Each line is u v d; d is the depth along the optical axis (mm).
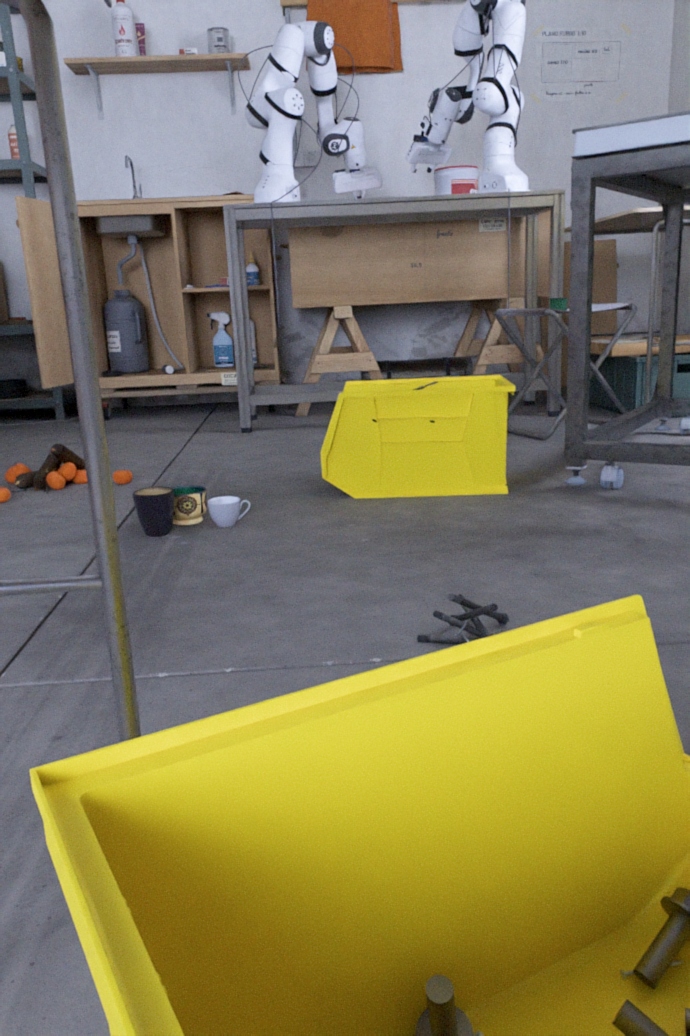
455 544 1599
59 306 3308
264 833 444
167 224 3861
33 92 3749
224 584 1432
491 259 3441
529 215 3299
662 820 610
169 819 415
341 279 3429
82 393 589
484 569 1446
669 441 2548
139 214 3460
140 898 415
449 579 1404
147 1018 266
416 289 3455
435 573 1437
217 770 424
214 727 436
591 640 541
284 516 1872
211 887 434
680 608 1232
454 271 3445
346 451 1999
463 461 1989
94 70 3698
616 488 1966
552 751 541
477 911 533
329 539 1673
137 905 415
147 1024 263
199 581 1454
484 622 1213
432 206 2951
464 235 3411
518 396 2910
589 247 1855
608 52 3865
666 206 2514
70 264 567
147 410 3970
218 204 3464
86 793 391
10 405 3716
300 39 3001
